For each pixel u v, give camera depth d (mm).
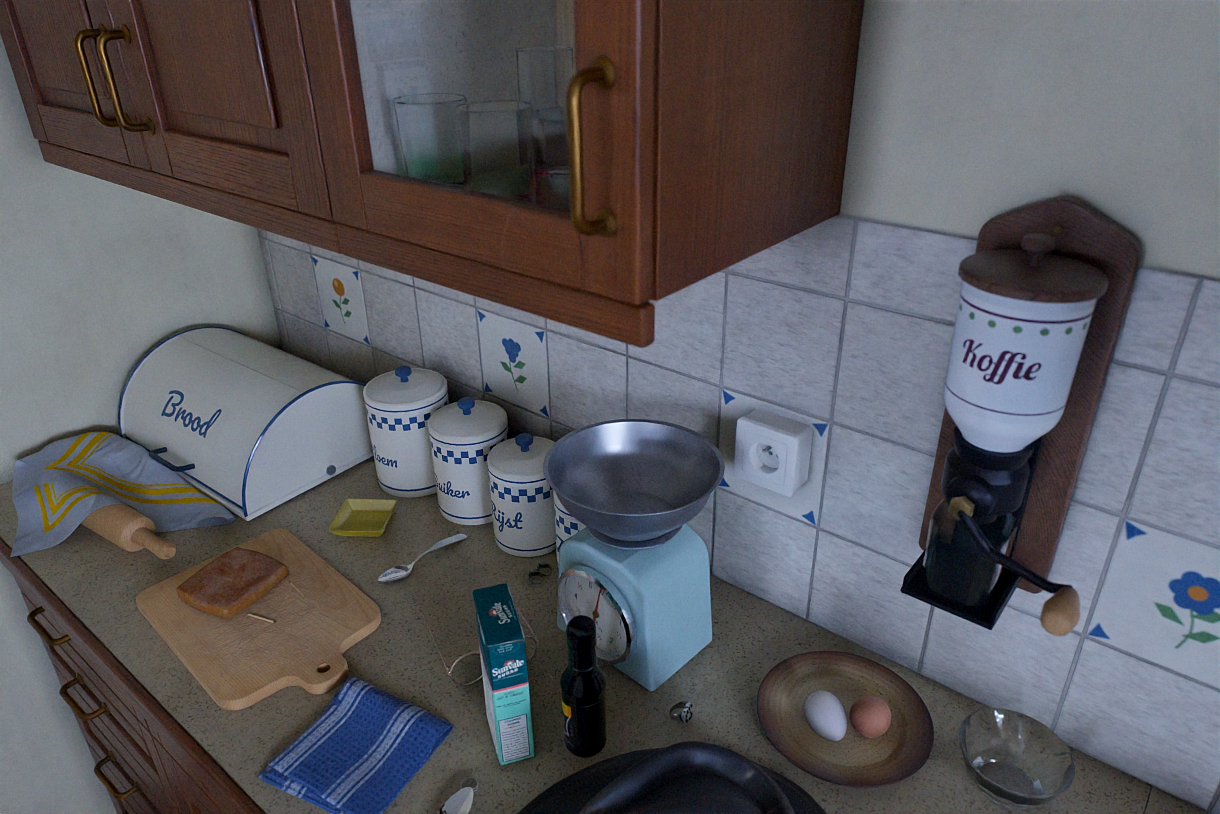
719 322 1012
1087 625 858
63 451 1415
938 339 845
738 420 998
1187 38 637
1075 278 658
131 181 1147
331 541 1273
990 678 954
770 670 1006
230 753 931
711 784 743
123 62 1028
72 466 1384
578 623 853
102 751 1551
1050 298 642
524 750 910
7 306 1361
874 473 952
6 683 1530
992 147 751
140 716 1185
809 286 916
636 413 1162
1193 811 852
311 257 1563
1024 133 731
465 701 993
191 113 970
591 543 983
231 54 869
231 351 1476
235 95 893
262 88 855
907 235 826
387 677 1028
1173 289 699
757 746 930
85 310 1454
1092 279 660
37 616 1449
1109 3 659
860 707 918
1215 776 829
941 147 779
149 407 1455
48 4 1104
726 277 984
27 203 1342
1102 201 712
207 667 1022
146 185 1121
